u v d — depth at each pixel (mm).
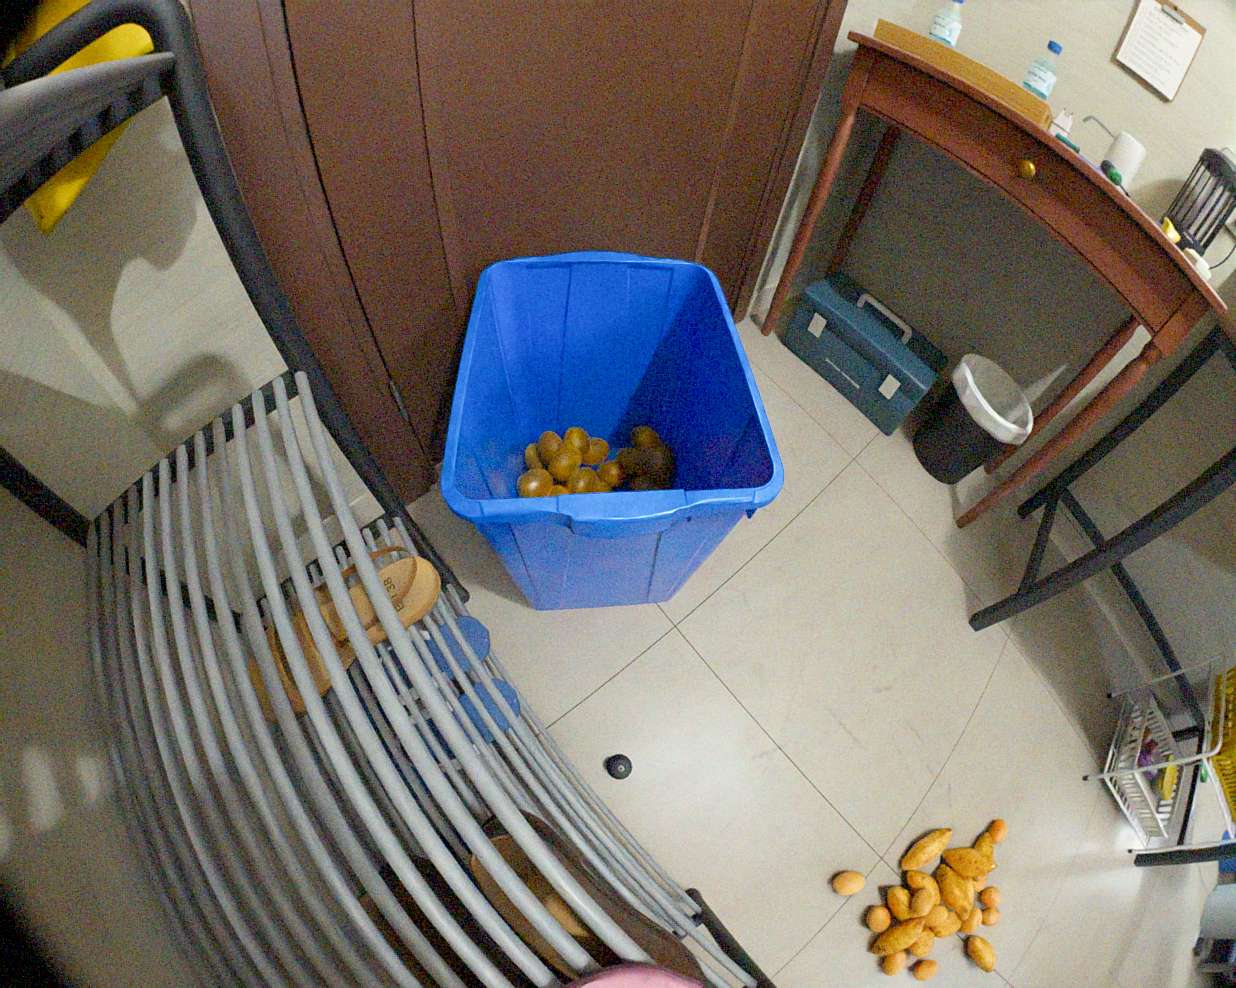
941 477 992
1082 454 814
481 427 487
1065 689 739
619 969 113
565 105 443
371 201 380
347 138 307
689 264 585
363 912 113
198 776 118
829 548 869
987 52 510
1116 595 816
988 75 416
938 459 966
